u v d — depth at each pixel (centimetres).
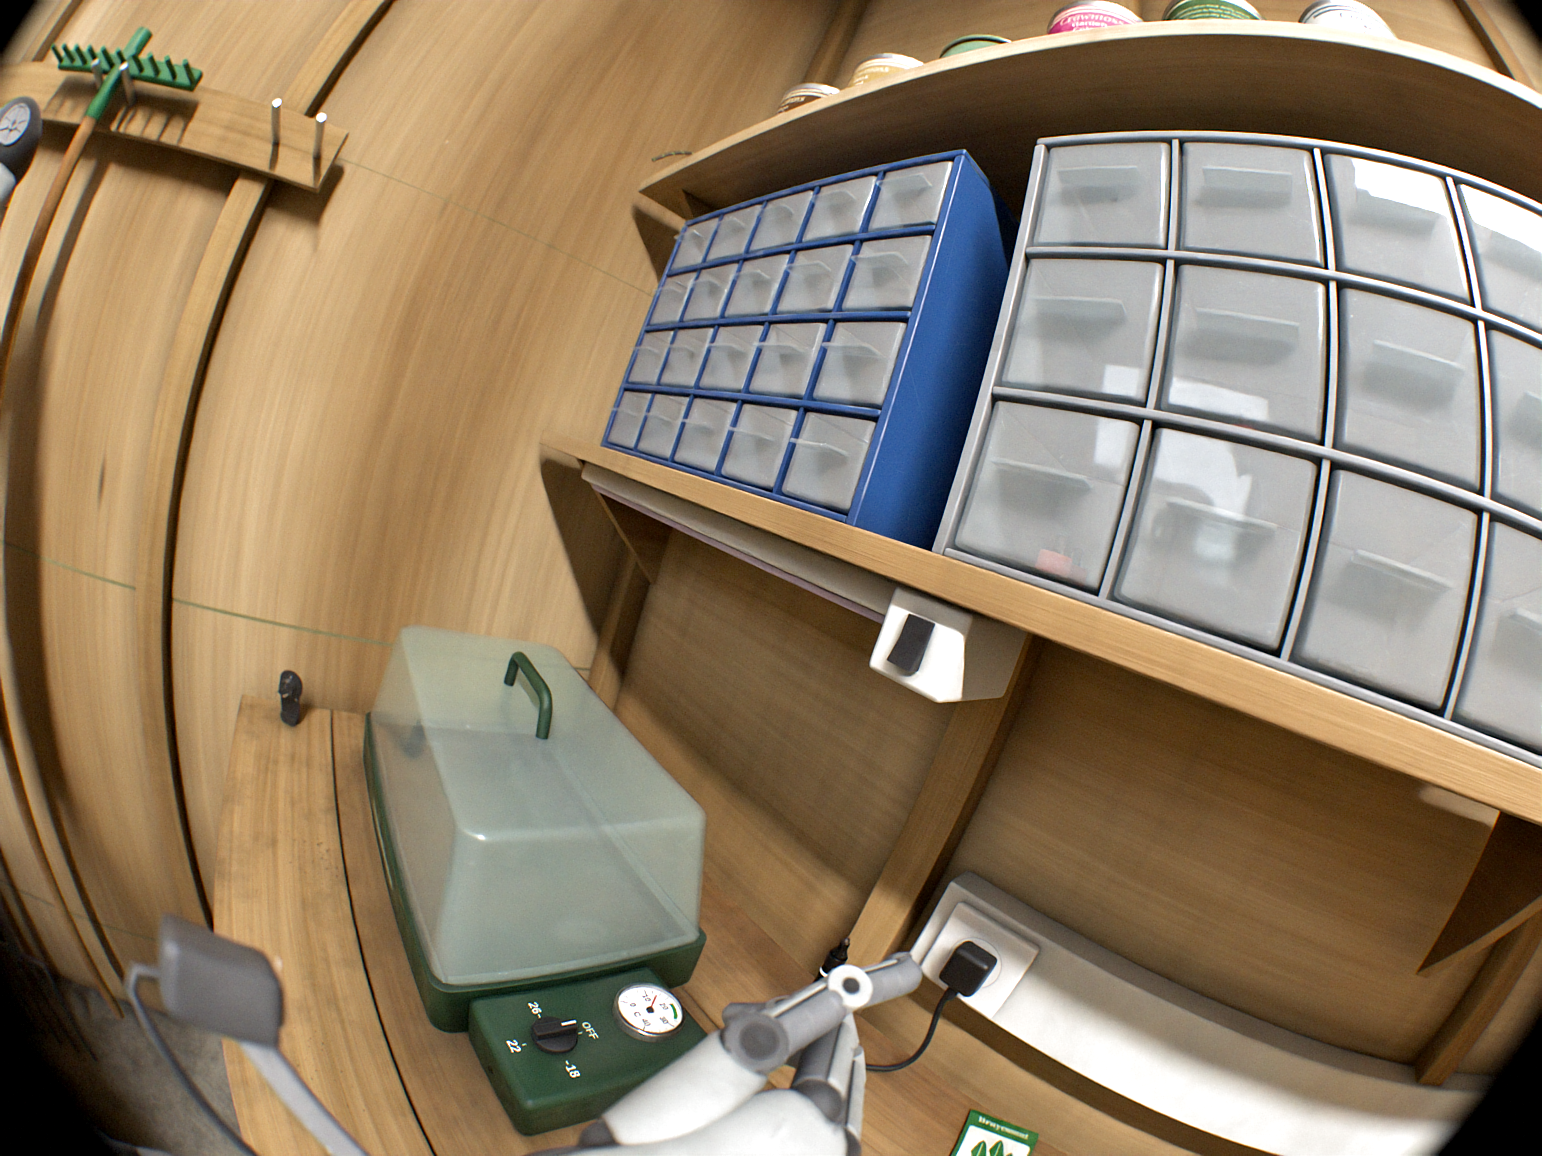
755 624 70.3
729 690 71.1
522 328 70.0
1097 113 30.9
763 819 62.4
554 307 72.1
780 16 78.8
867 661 57.6
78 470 30.4
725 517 46.3
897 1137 26.6
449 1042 24.9
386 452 61.8
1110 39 23.3
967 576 26.1
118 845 33.4
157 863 39.0
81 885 24.3
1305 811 25.3
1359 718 12.2
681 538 85.2
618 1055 26.3
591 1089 22.6
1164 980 27.6
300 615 57.3
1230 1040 19.5
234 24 26.0
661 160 75.3
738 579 74.2
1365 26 10.8
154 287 33.9
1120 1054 25.1
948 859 45.0
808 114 44.9
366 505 61.4
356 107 44.7
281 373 49.8
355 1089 16.3
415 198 54.9
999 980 34.0
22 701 21.7
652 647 85.0
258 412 48.8
